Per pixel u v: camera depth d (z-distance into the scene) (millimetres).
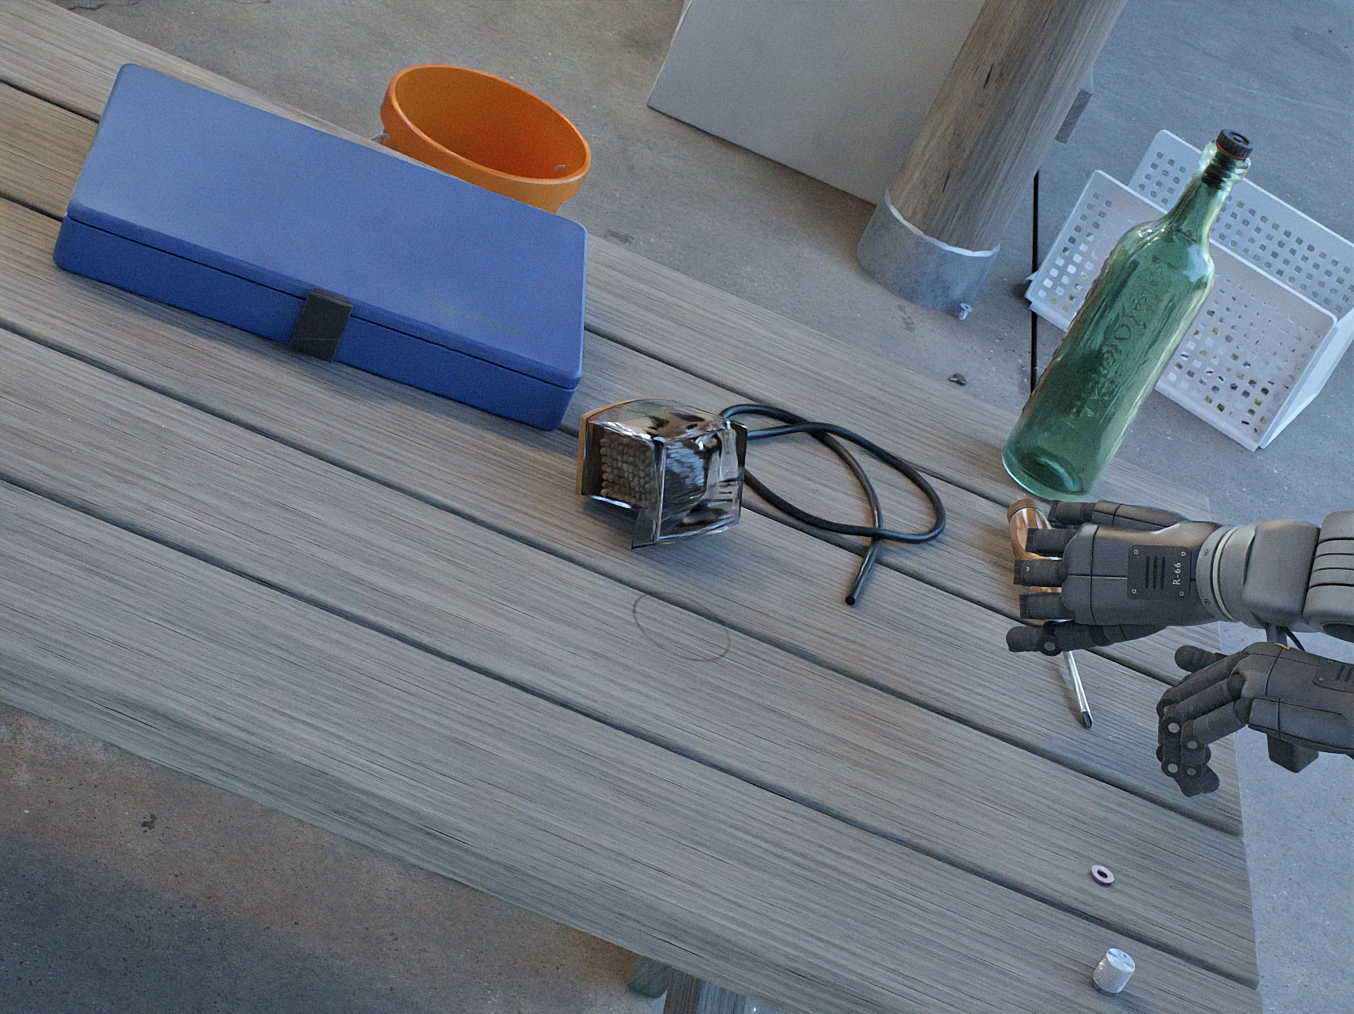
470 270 1839
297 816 1456
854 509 1885
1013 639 1717
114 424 1619
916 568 1853
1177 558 1642
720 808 1550
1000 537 1935
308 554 1591
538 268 1879
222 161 1825
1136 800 1728
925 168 3902
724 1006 1935
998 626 1834
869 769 1639
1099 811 1701
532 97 3364
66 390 1628
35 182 1806
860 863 1560
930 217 3913
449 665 1558
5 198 1786
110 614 1475
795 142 4165
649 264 2063
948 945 1531
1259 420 4087
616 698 1596
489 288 1829
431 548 1645
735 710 1634
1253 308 3963
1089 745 1758
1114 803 1715
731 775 1590
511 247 1888
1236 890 1690
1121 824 1699
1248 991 1609
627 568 1712
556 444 1799
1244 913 1673
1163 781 1759
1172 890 1662
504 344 1776
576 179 3230
